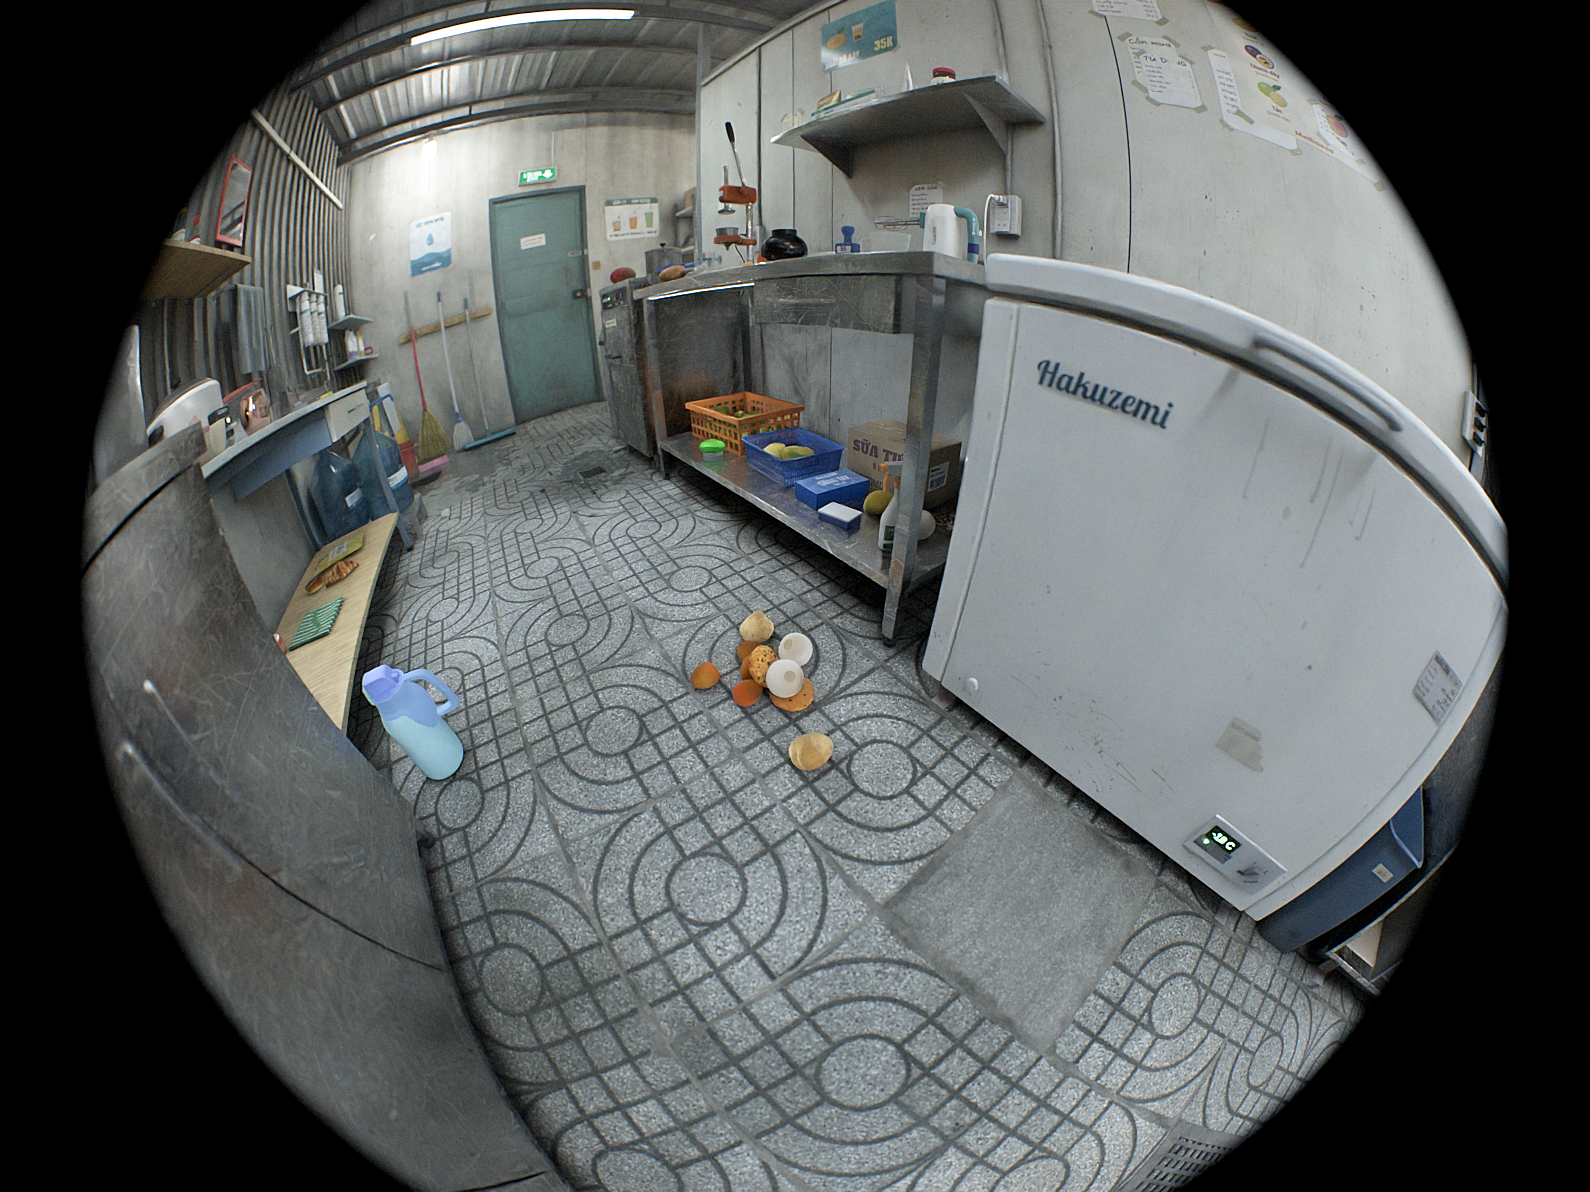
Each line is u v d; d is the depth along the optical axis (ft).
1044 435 1.746
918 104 2.217
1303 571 0.886
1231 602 1.212
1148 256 2.054
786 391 6.497
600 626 3.747
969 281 2.039
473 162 5.619
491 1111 0.474
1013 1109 0.800
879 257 2.053
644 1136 0.759
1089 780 2.079
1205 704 1.393
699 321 5.832
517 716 2.874
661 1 2.568
